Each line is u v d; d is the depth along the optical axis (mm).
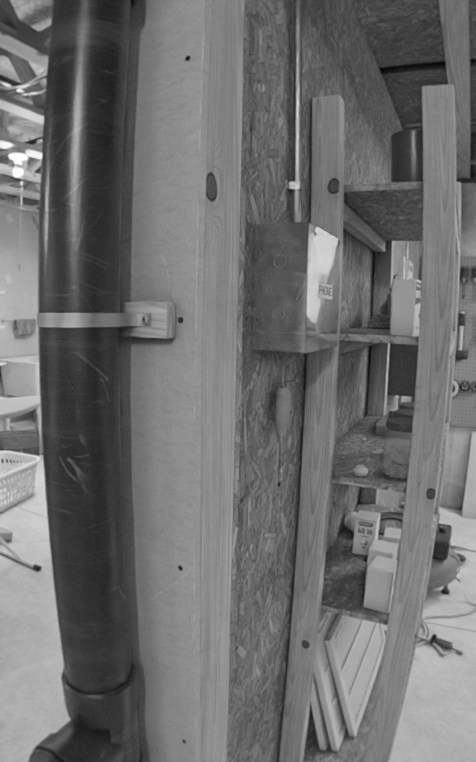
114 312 506
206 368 557
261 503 883
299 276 738
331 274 852
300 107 857
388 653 1018
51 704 1480
